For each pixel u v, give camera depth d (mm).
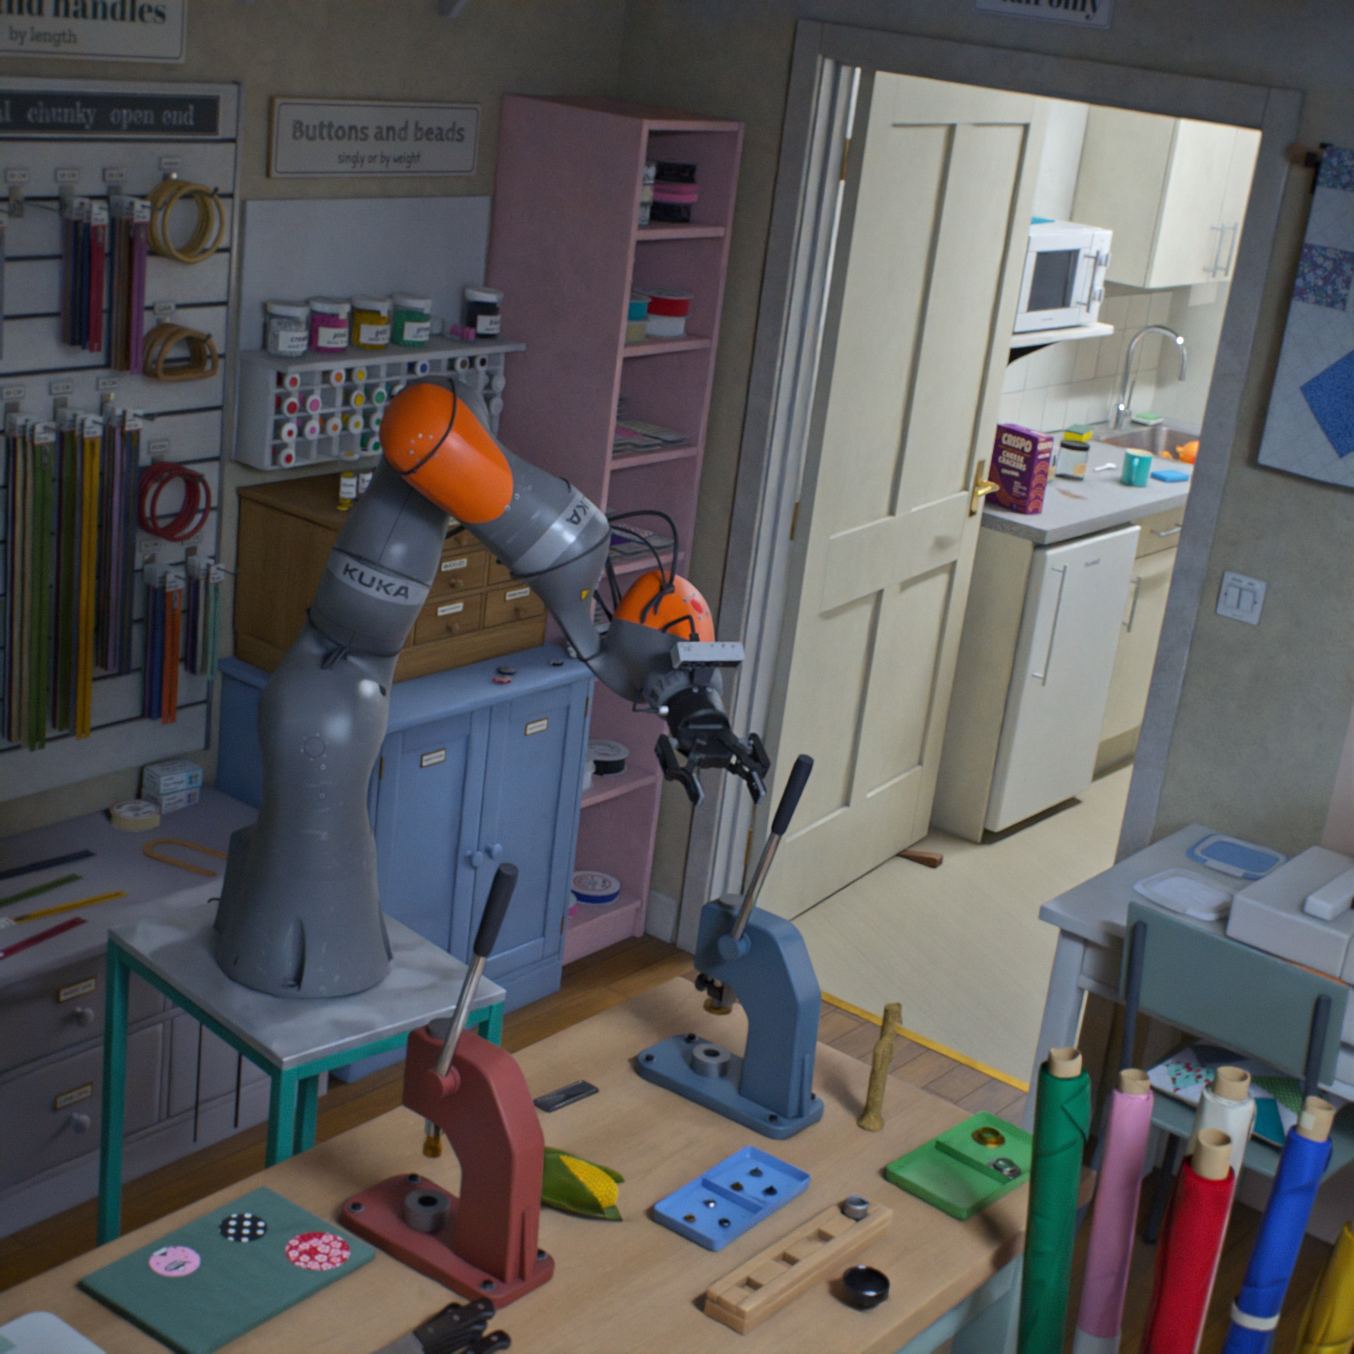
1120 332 7035
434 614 4331
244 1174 3988
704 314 4665
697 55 4612
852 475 4954
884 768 5584
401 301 4308
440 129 4357
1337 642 3974
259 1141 4099
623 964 4985
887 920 5388
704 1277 2305
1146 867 3964
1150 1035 4270
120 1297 2135
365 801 2860
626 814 5076
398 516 2767
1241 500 4039
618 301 4395
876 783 5566
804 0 4423
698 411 4724
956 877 5697
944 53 4230
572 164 4403
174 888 3902
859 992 4993
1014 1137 2654
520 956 4670
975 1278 2401
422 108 4301
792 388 4676
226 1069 4036
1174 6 3941
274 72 4001
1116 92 4025
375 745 2835
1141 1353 2227
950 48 4220
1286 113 3834
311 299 4163
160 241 3828
